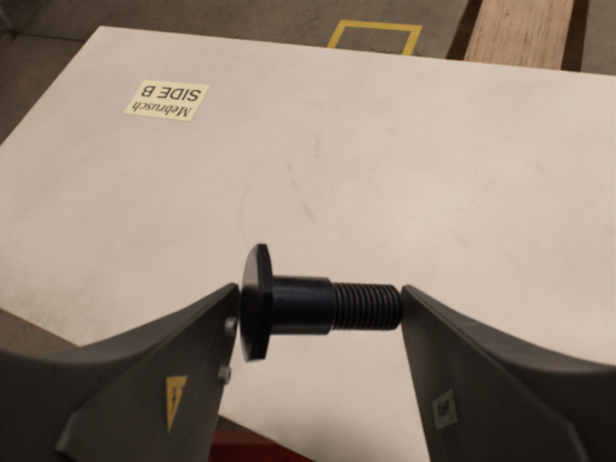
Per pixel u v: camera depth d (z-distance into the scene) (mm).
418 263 236
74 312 270
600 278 212
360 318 131
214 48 370
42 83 1713
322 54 336
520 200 241
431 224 246
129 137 338
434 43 1344
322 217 264
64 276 285
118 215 301
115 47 404
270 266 118
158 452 79
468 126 273
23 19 2006
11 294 288
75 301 274
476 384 79
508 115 271
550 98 270
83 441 55
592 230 224
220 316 118
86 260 288
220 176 298
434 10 1418
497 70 290
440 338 99
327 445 202
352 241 251
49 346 1115
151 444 76
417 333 119
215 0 1731
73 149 346
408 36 1385
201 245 273
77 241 298
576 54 558
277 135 305
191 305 108
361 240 251
